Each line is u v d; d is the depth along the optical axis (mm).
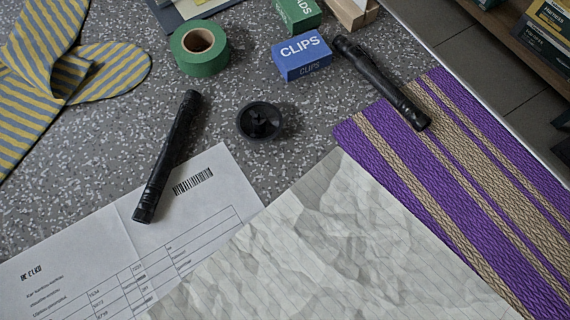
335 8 383
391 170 318
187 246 292
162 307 273
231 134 334
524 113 1412
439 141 329
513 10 1429
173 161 313
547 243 292
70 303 274
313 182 315
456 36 1567
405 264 287
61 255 289
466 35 1570
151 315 271
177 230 297
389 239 294
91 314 271
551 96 1445
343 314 272
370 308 274
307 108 346
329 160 323
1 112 337
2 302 274
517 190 311
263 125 318
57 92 343
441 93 350
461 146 327
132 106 346
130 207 305
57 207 305
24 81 351
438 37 1565
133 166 321
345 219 302
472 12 1445
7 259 288
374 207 305
